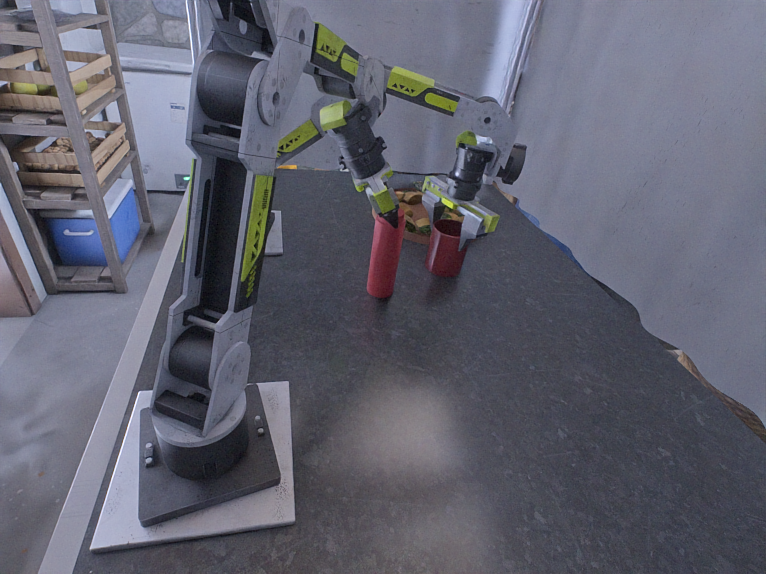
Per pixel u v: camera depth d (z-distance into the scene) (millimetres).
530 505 498
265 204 390
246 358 446
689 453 588
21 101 1538
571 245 1059
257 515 442
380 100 622
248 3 341
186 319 416
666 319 782
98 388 1561
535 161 1172
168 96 2545
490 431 578
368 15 1108
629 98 876
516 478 524
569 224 1059
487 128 705
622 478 543
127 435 498
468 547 451
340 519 458
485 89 1267
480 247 1013
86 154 1620
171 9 2778
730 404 929
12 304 1761
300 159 1300
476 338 735
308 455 515
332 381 616
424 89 684
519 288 885
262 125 357
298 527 446
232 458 460
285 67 356
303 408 571
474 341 728
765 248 643
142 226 2379
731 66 679
